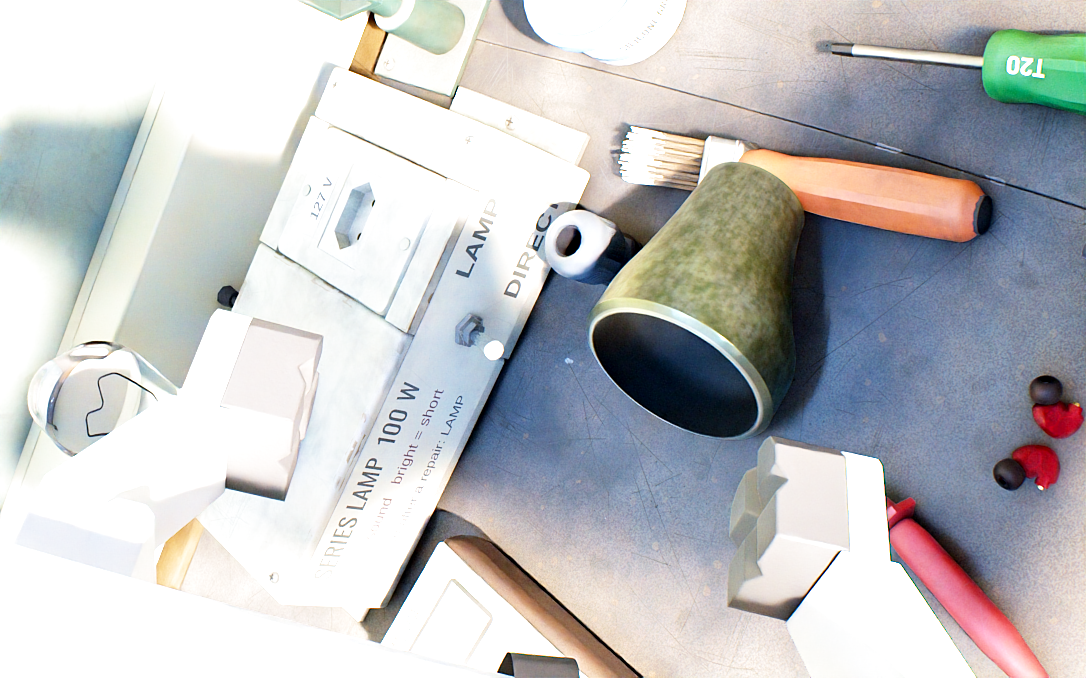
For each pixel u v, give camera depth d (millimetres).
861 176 471
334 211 628
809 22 525
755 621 490
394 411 588
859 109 499
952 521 433
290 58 725
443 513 639
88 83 721
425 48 697
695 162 542
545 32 593
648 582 535
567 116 628
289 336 155
